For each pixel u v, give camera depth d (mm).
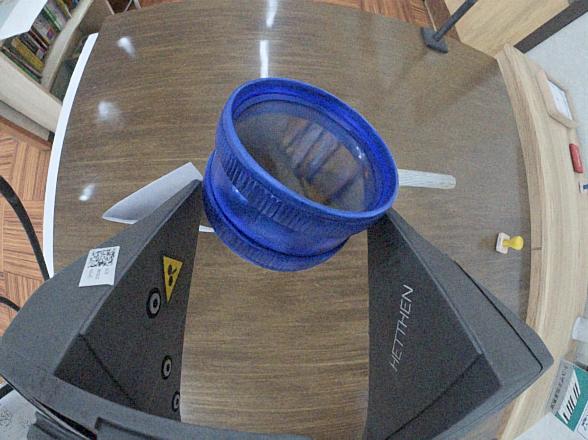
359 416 381
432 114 444
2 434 51
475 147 457
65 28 653
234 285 368
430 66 456
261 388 361
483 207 448
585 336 482
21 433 72
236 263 371
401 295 71
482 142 462
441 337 50
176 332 75
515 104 588
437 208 429
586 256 547
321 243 78
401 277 72
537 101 539
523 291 460
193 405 341
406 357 63
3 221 913
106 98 351
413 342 61
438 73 458
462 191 441
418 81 446
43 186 995
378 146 95
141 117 361
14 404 83
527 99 529
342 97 415
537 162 529
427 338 55
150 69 367
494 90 489
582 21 377
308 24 419
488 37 980
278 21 410
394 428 60
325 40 421
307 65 411
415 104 439
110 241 53
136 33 365
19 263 928
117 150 352
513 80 573
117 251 50
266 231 73
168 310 69
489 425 429
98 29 984
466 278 57
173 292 73
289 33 411
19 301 905
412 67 447
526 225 472
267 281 376
